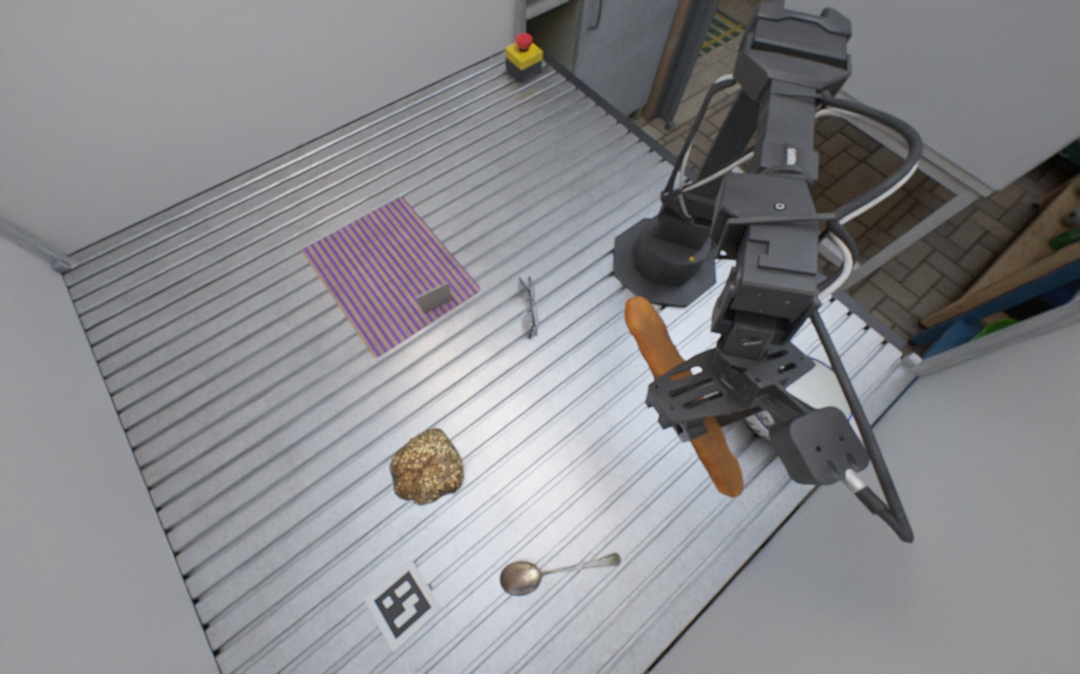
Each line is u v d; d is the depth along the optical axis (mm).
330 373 735
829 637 388
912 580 375
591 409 707
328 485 650
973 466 443
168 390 707
